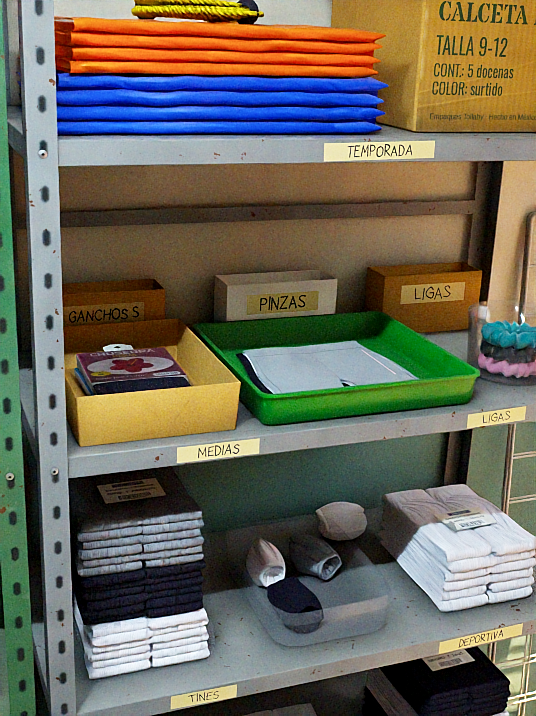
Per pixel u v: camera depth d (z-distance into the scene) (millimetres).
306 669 1470
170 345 1567
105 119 1145
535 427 2065
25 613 1267
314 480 1908
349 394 1361
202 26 1146
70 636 1302
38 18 1043
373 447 1933
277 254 1726
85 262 1607
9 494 1206
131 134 1172
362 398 1372
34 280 1132
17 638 1275
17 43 1463
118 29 1109
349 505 1826
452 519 1684
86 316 1542
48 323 1154
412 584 1698
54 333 1161
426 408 1426
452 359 1496
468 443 1967
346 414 1373
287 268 1741
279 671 1456
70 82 1114
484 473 2056
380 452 1942
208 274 1691
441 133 1327
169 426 1286
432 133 1322
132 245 1626
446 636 1556
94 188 1574
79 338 1510
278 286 1645
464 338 1755
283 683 1463
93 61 1122
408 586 1691
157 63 1144
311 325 1676
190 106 1176
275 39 1194
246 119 1205
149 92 1157
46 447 1204
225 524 1867
